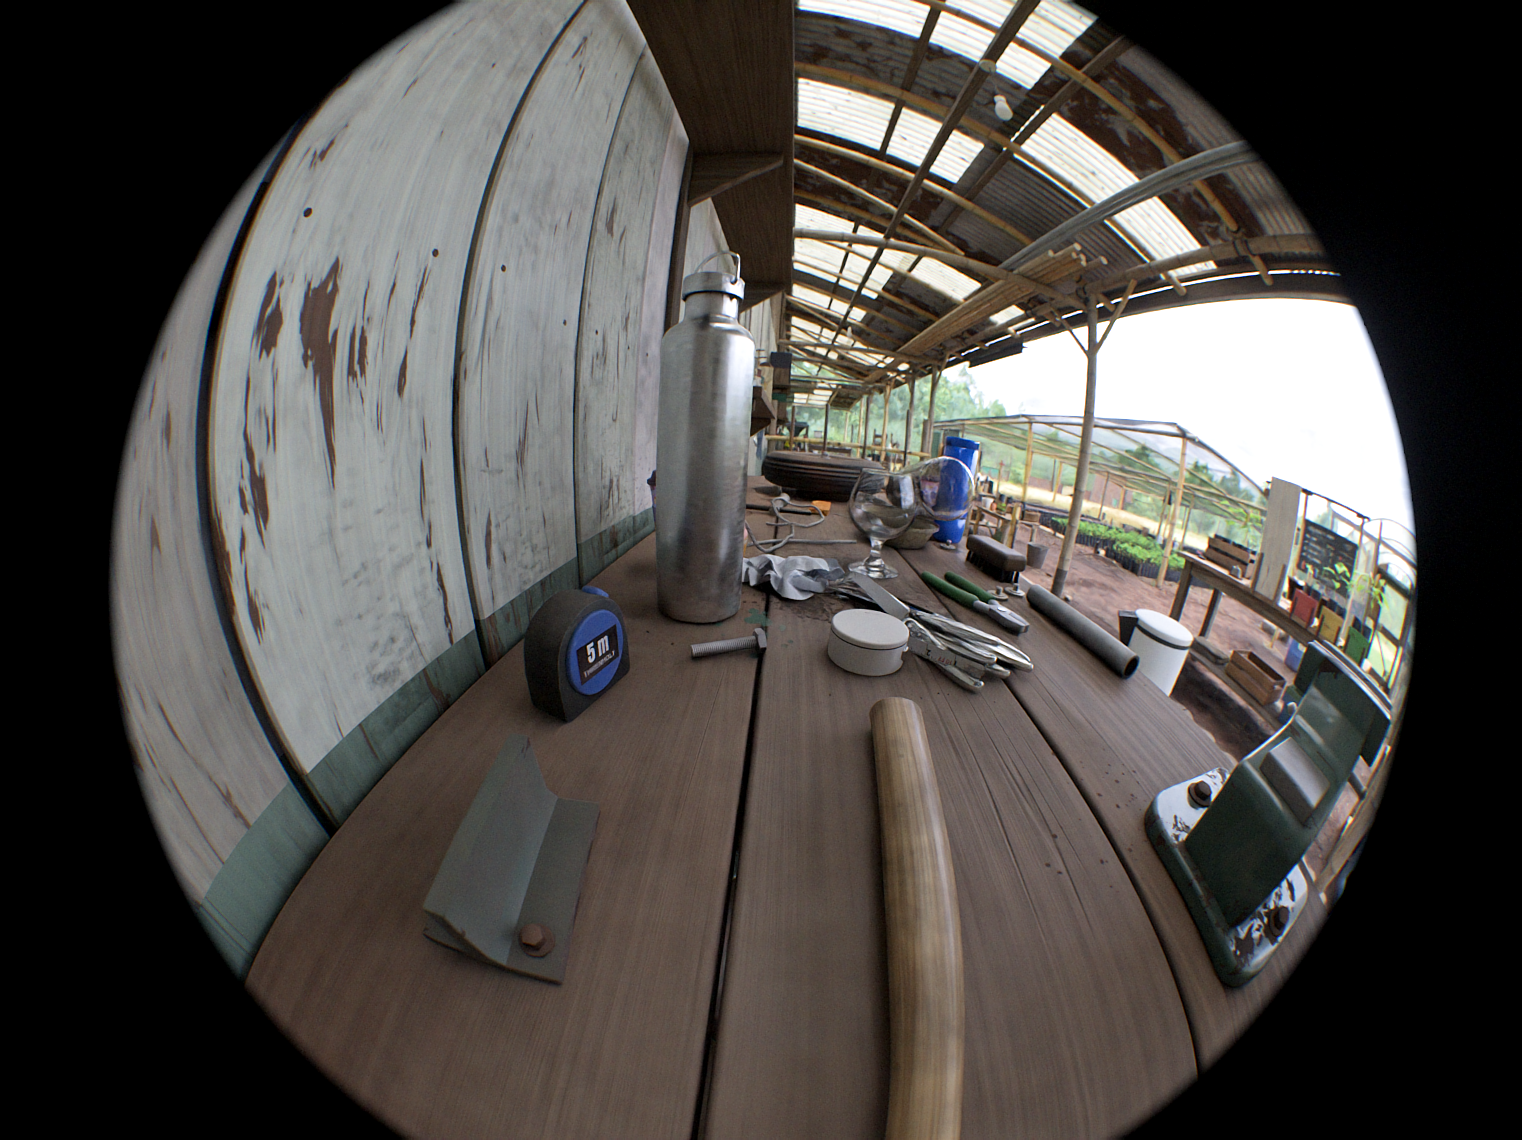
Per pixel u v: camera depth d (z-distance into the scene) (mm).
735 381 293
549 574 370
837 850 156
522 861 121
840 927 120
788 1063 66
